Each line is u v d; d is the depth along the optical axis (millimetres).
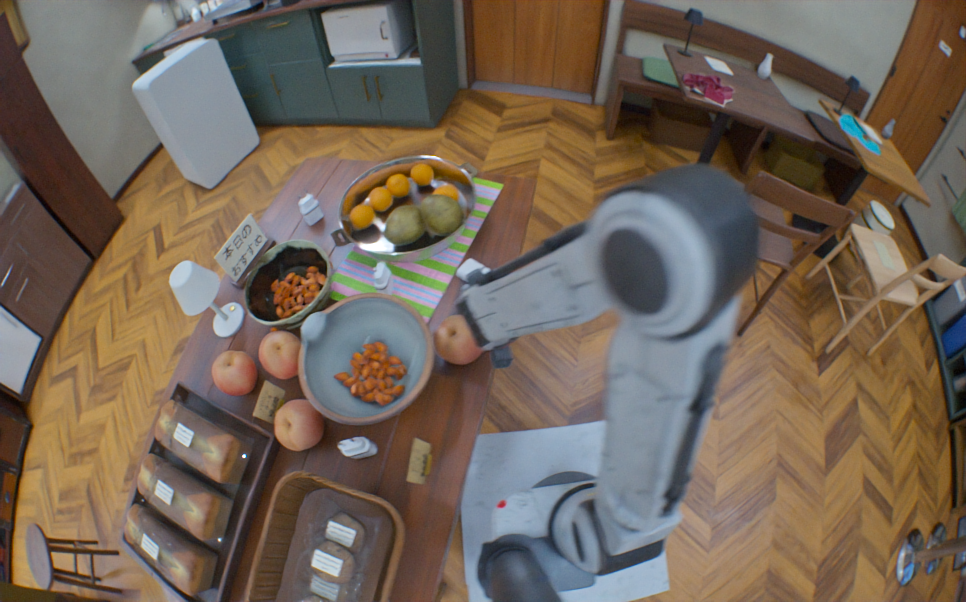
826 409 1150
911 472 859
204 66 1573
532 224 1735
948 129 1093
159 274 1662
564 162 1983
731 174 1957
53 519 789
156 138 2378
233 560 385
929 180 1449
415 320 530
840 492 936
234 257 660
